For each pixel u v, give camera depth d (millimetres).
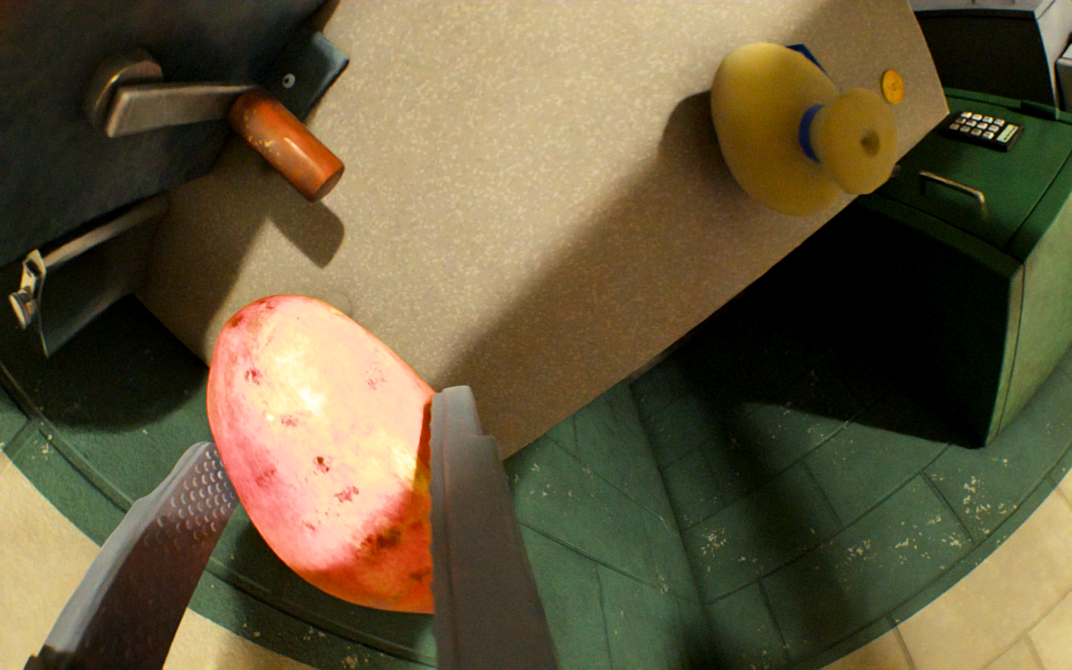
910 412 620
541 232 219
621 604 504
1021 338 297
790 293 1101
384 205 204
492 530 61
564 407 286
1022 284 254
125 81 61
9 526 63
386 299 234
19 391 100
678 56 169
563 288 238
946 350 465
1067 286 256
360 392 108
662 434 1136
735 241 226
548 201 210
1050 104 246
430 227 213
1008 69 304
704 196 211
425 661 246
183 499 78
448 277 230
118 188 102
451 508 66
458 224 214
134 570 51
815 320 970
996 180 301
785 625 554
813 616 527
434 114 181
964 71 430
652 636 501
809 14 149
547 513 524
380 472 103
